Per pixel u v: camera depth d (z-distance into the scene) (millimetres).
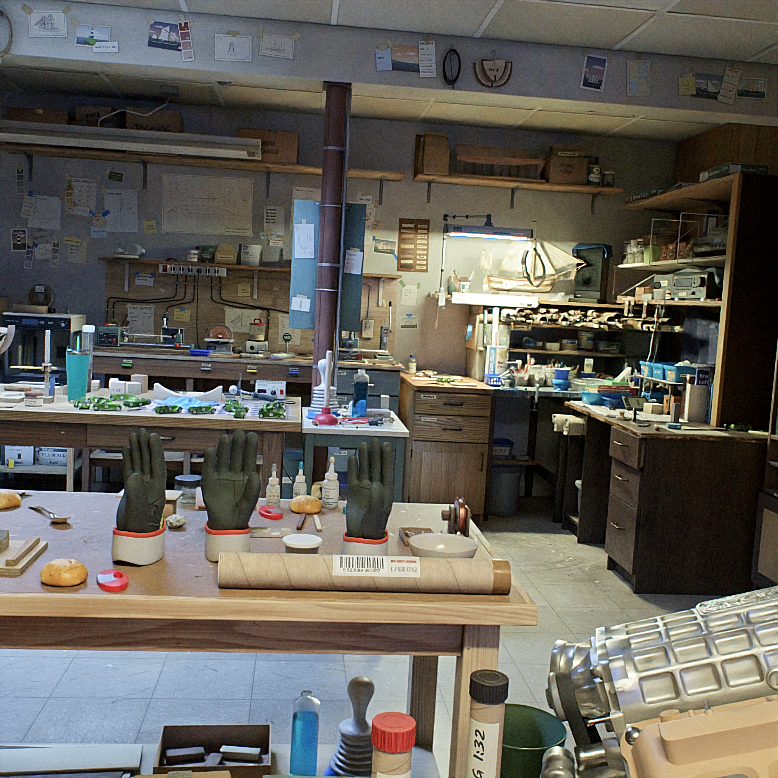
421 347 5891
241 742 2127
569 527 5170
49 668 2942
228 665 3045
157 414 3270
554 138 5841
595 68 3905
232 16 3735
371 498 1596
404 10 3546
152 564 1636
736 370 4324
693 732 1419
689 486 4050
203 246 5687
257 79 3855
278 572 1515
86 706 2693
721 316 4334
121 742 2493
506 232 5214
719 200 5098
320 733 2609
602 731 2722
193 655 3112
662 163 5929
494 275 5892
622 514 4214
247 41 3749
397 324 5860
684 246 4885
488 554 1828
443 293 5523
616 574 4360
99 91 5368
